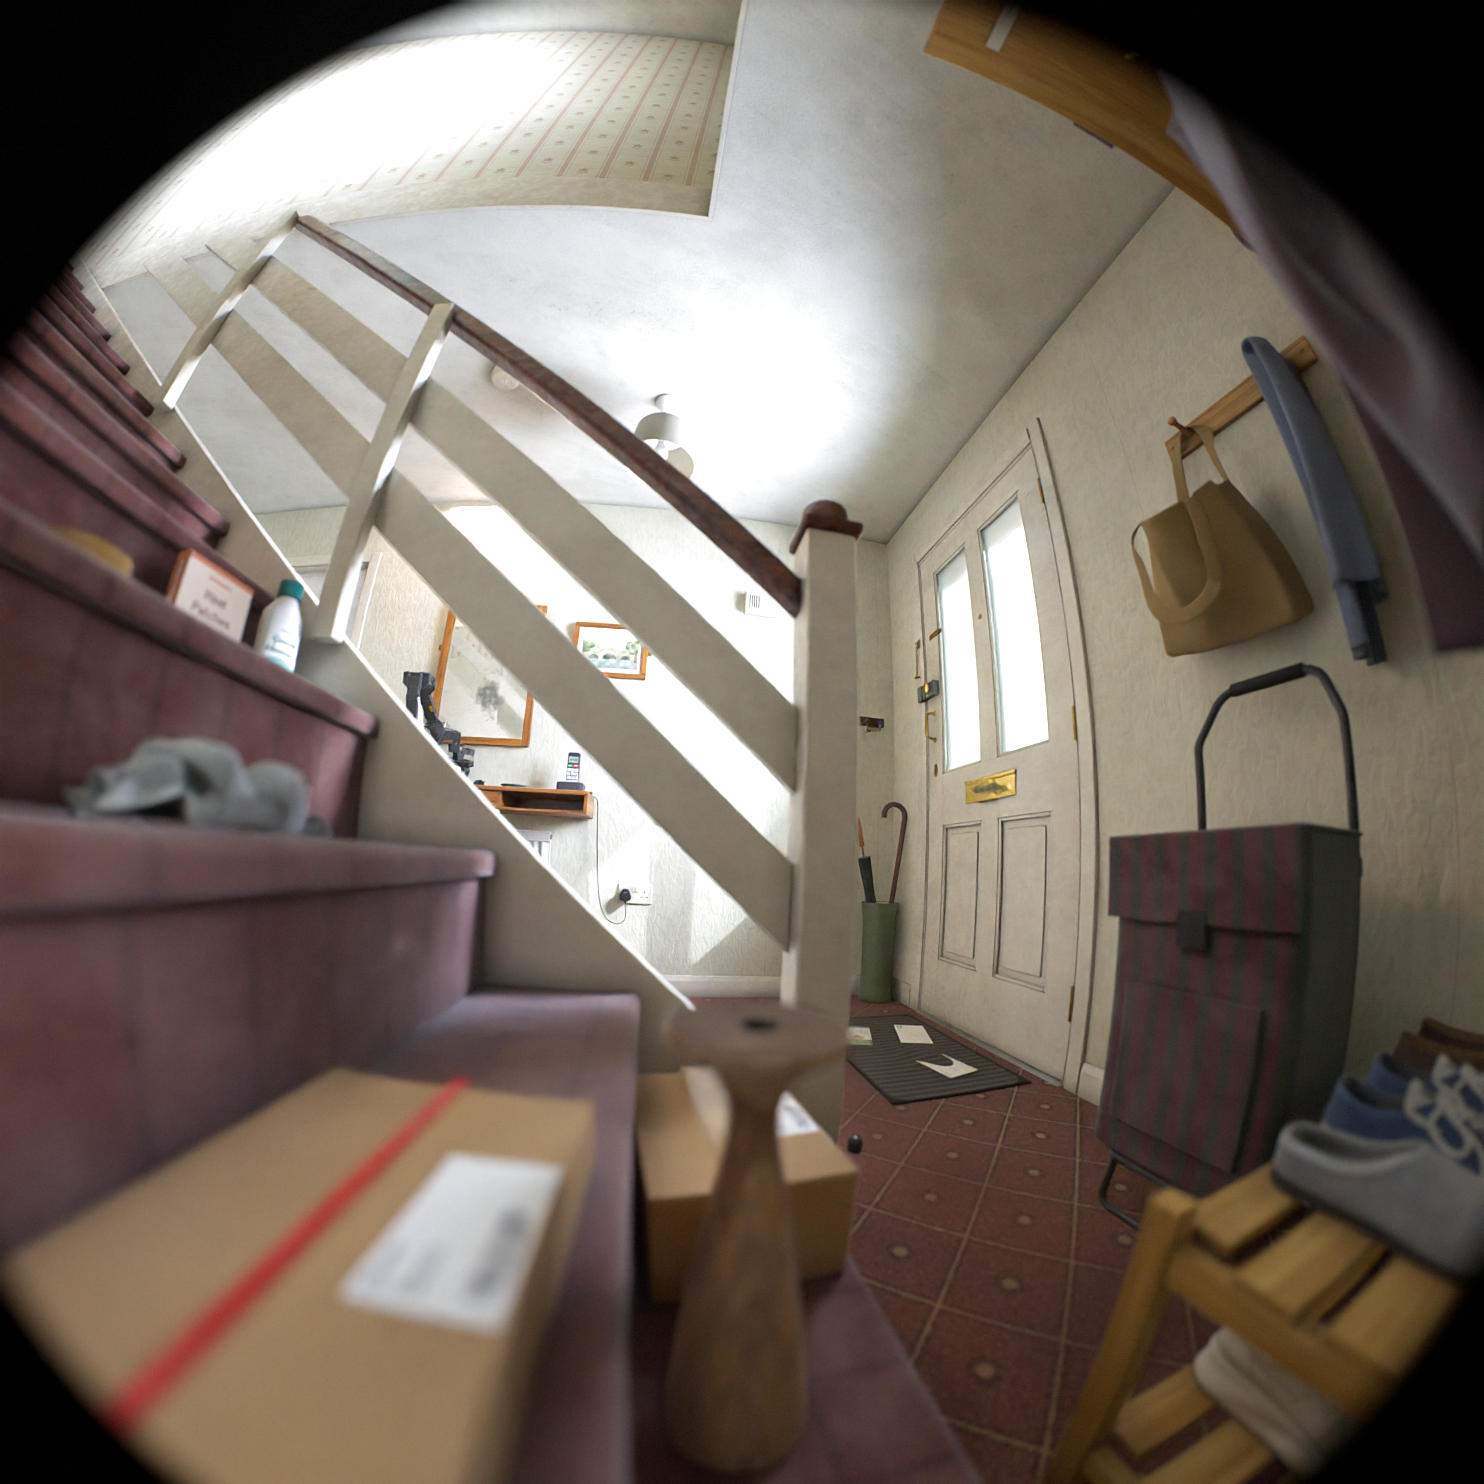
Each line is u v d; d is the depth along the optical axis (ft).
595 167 2.883
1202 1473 0.505
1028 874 4.774
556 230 3.000
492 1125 0.788
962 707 6.157
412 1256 0.439
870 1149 3.091
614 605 2.497
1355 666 1.754
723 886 2.493
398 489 2.330
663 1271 1.147
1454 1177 0.422
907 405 5.139
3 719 0.534
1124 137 1.051
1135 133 1.009
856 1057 4.847
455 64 2.747
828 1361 0.935
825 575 2.538
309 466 5.609
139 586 0.822
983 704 5.612
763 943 7.408
